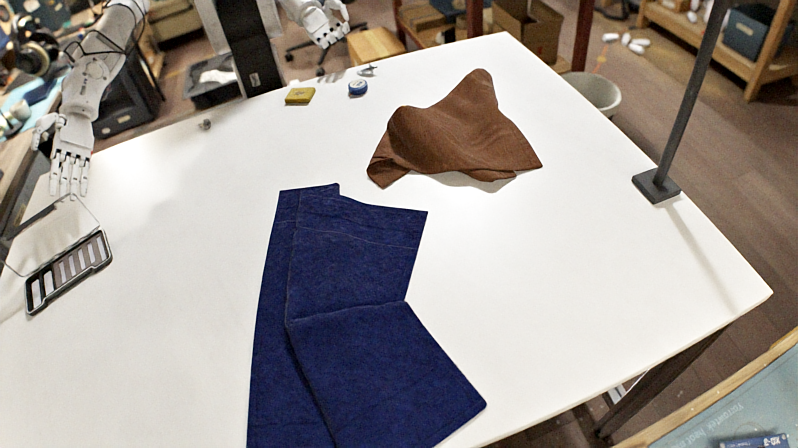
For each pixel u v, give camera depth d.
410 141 0.719
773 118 1.864
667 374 0.697
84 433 0.463
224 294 0.594
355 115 0.846
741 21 1.866
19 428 0.467
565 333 0.499
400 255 0.602
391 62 0.975
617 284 0.532
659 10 2.373
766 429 0.357
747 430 0.361
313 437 0.446
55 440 0.456
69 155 0.702
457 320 0.530
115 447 0.450
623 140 0.715
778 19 1.617
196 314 0.575
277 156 0.789
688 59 2.294
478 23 1.427
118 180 0.812
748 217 1.482
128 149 0.885
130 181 0.803
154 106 2.438
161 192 0.765
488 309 0.535
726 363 1.133
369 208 0.667
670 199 0.614
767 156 1.689
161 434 0.461
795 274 1.282
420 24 2.117
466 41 1.009
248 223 0.683
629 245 0.570
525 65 0.909
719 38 2.097
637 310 0.503
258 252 0.640
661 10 2.372
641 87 2.126
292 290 0.565
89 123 0.736
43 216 0.612
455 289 0.560
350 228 0.635
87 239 0.697
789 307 1.206
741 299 0.486
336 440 0.434
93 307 0.600
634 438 0.385
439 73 0.918
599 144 0.714
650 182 0.627
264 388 0.490
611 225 0.597
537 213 0.628
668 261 0.543
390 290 0.566
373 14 3.078
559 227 0.606
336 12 3.197
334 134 0.812
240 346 0.536
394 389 0.471
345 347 0.503
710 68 2.214
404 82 0.908
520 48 0.963
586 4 1.491
